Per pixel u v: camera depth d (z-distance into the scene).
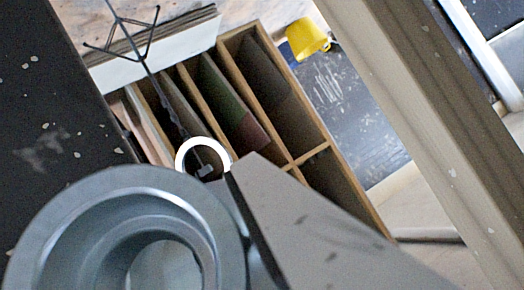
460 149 0.235
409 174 5.044
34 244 0.060
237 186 0.070
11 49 0.263
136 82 2.894
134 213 0.076
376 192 4.869
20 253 0.059
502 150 0.243
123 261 0.082
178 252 0.106
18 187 0.244
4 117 0.252
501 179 0.237
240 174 0.072
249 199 0.063
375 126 5.083
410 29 0.248
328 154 3.205
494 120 0.247
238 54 3.537
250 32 3.232
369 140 5.012
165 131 4.202
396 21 0.246
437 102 0.239
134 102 2.795
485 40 5.476
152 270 0.094
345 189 3.243
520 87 5.355
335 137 4.904
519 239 0.230
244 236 0.081
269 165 0.069
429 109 0.239
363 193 2.994
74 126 0.261
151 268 0.093
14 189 0.243
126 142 0.270
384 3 0.247
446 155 0.245
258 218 0.058
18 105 0.255
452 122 0.238
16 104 0.255
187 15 2.414
